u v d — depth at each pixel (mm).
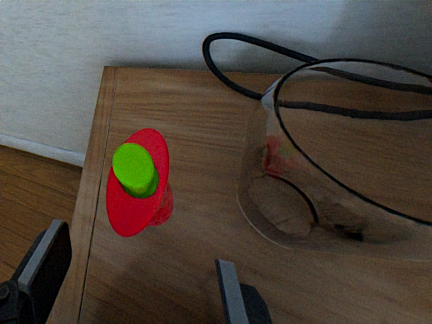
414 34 175
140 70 279
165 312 152
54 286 110
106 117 255
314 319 132
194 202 183
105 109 262
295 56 203
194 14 222
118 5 243
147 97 253
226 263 92
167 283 160
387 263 135
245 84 227
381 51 193
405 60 192
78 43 314
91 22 276
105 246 184
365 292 132
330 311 131
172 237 174
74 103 470
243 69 256
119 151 124
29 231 764
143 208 121
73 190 797
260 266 151
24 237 758
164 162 131
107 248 183
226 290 83
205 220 174
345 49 201
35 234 752
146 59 295
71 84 411
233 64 255
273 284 144
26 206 818
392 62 197
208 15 218
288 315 135
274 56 230
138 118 242
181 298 154
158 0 223
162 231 178
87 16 270
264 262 151
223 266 91
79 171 831
